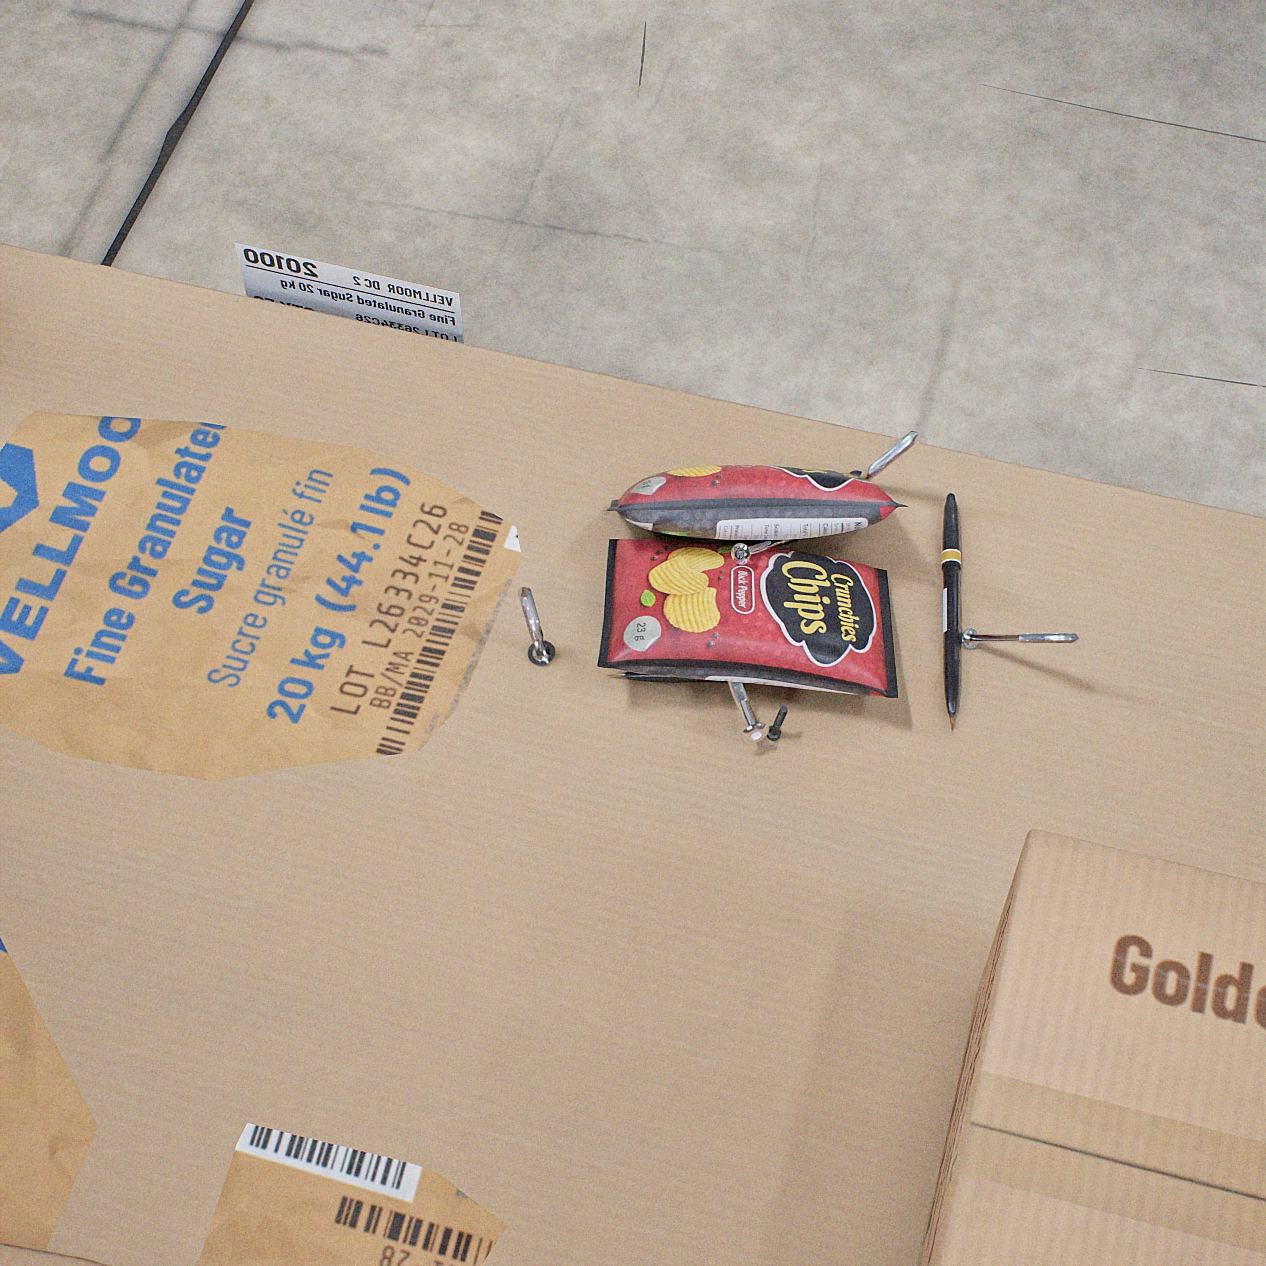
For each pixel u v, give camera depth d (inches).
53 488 53.96
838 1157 45.18
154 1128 45.60
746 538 50.04
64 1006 47.01
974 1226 36.50
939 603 52.11
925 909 48.03
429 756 50.08
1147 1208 36.64
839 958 47.45
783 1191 44.82
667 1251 44.21
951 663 50.80
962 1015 46.76
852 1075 46.09
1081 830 48.99
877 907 48.06
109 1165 45.20
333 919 48.01
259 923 47.97
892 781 49.66
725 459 54.32
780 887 48.33
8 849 48.94
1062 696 50.77
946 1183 39.03
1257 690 50.82
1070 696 50.77
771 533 49.73
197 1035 46.65
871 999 46.96
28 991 47.19
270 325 56.62
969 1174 36.96
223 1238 44.39
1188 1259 36.19
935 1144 45.31
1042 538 53.04
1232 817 49.13
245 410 55.21
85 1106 45.85
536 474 54.13
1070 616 51.89
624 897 48.23
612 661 48.49
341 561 52.74
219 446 54.60
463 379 55.67
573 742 50.24
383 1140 45.43
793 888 48.31
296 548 52.93
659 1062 46.26
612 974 47.30
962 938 47.67
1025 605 52.06
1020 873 39.94
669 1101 45.82
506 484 53.98
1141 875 39.78
